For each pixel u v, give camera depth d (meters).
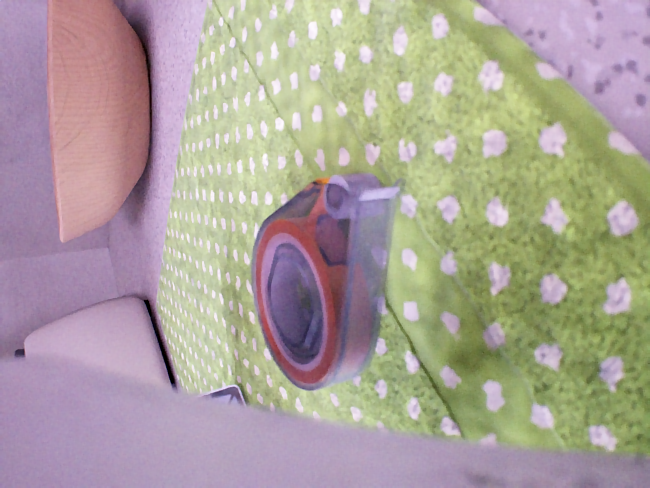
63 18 0.338
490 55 0.108
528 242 0.106
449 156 0.124
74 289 0.804
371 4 0.143
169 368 0.503
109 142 0.376
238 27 0.231
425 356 0.141
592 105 0.092
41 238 0.788
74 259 0.842
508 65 0.104
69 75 0.337
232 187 0.259
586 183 0.092
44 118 0.619
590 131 0.090
